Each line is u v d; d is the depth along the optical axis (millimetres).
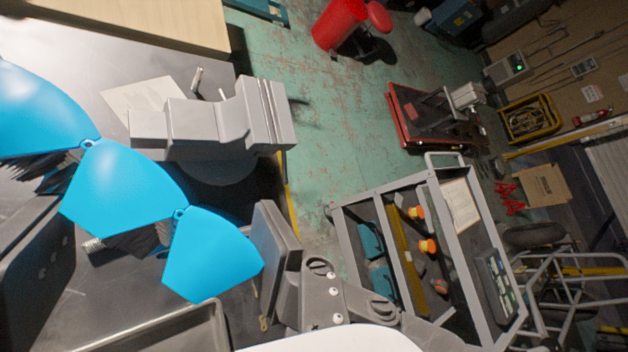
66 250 79
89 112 411
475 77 5066
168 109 377
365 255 1602
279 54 1983
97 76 433
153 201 82
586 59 4409
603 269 3848
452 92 2542
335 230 1776
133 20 498
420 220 1522
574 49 4575
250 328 453
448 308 1421
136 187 81
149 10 524
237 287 461
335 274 77
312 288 69
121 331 355
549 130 4553
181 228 84
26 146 71
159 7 539
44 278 67
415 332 73
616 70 4208
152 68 491
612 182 4291
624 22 4072
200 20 590
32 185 347
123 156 82
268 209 102
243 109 399
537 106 5031
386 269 1619
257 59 1834
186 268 81
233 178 499
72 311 334
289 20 2183
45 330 316
